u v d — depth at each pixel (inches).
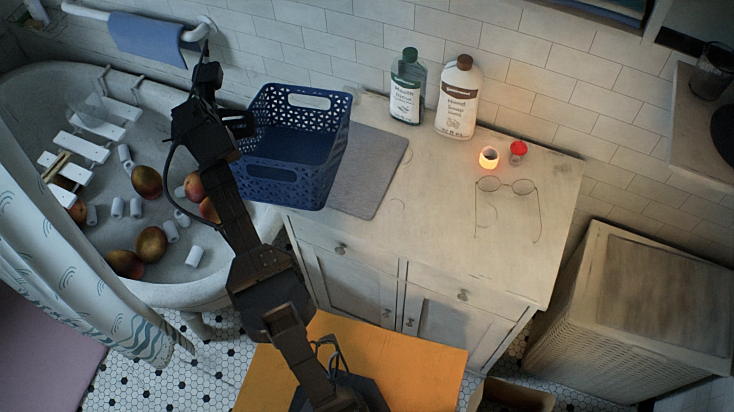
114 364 70.87
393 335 41.99
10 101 74.38
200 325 69.05
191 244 74.00
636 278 49.31
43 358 70.88
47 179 63.36
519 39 41.72
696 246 52.90
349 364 40.87
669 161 31.32
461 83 43.51
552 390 67.45
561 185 47.22
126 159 80.40
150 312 52.66
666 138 43.04
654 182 48.17
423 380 40.01
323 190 37.70
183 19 57.89
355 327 42.44
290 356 27.14
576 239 62.07
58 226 36.39
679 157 31.42
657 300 47.91
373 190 47.42
